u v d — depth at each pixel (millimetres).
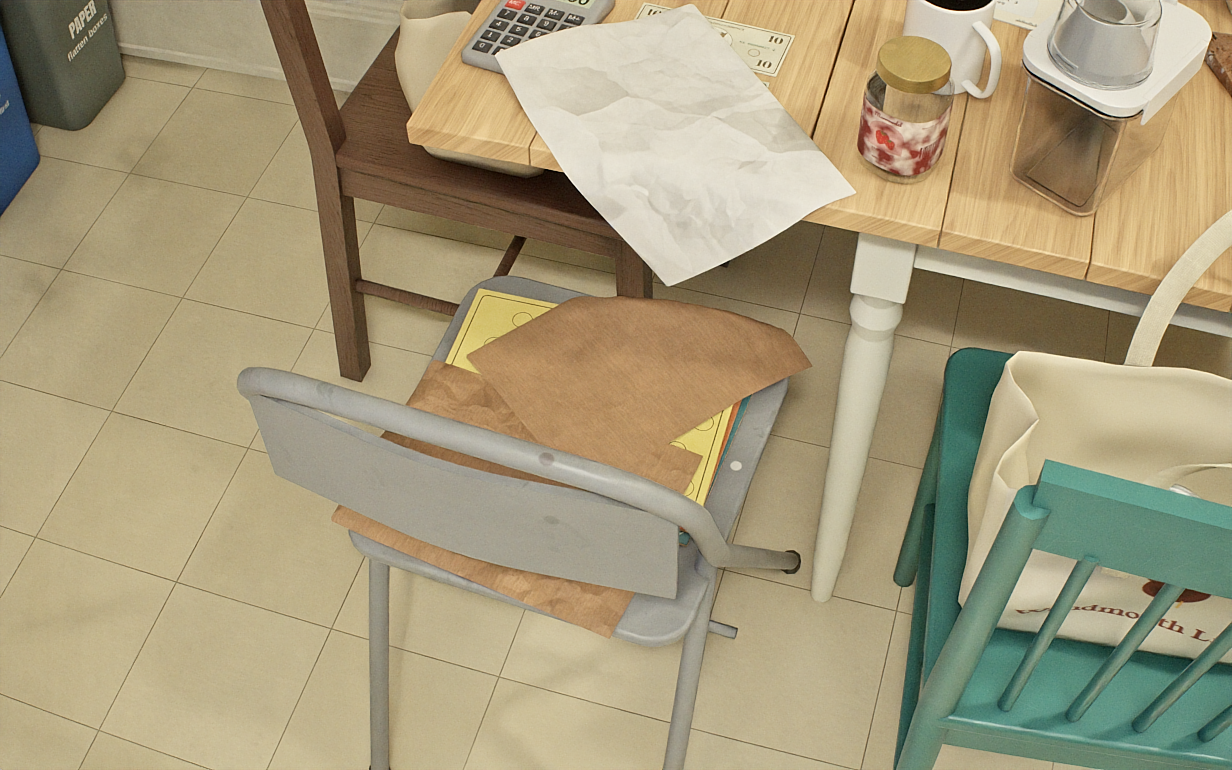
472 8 1755
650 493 1017
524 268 2207
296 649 1798
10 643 1799
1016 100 1315
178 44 2518
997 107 1309
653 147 1272
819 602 1833
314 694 1757
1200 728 1224
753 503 1931
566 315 1520
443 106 1318
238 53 2492
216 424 2026
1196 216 1218
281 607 1837
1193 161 1263
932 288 2172
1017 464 1207
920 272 2193
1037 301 2153
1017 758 1688
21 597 1844
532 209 1654
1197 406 1245
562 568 1138
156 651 1795
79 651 1793
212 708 1744
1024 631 1285
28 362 2103
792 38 1372
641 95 1319
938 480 1409
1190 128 1292
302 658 1789
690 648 1390
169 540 1902
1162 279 1173
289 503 1939
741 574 1862
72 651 1793
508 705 1747
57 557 1884
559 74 1325
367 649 1798
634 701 1749
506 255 1940
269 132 2418
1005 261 1213
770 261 2210
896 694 1748
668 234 1283
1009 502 1152
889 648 1789
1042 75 1130
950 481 1401
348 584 1858
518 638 1807
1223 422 1244
